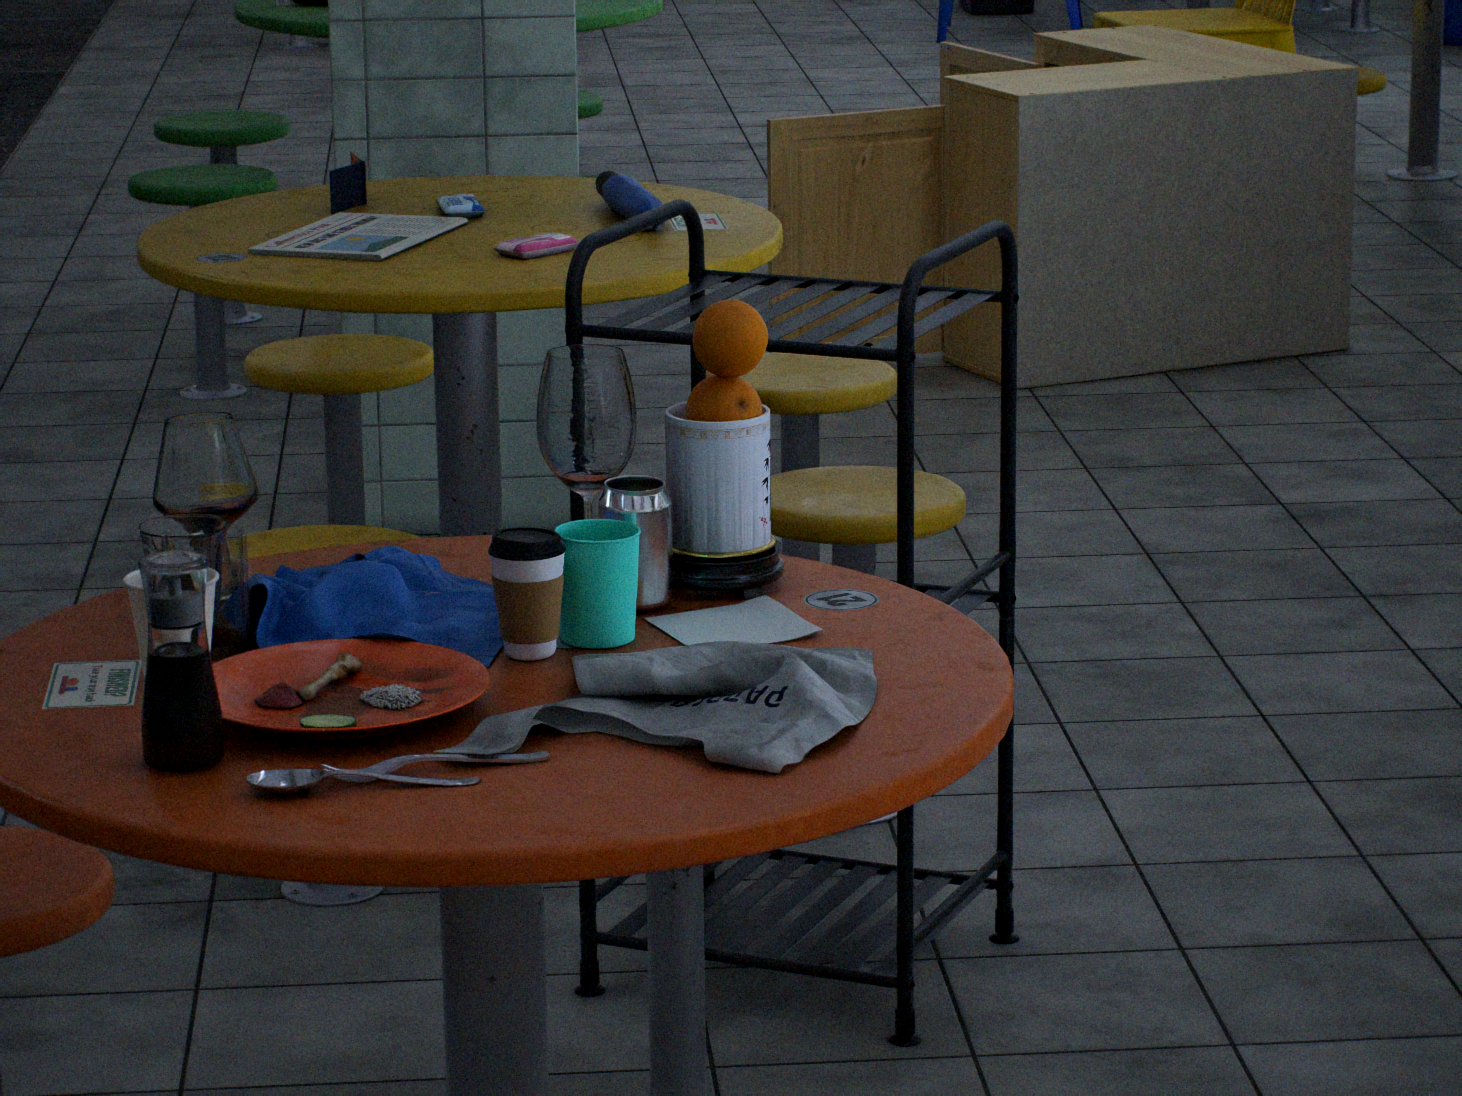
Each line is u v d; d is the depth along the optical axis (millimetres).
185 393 7525
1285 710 5432
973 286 7597
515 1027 3180
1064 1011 4336
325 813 2788
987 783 5130
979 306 7584
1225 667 5641
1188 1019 4308
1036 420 7227
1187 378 7569
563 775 2867
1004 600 4436
